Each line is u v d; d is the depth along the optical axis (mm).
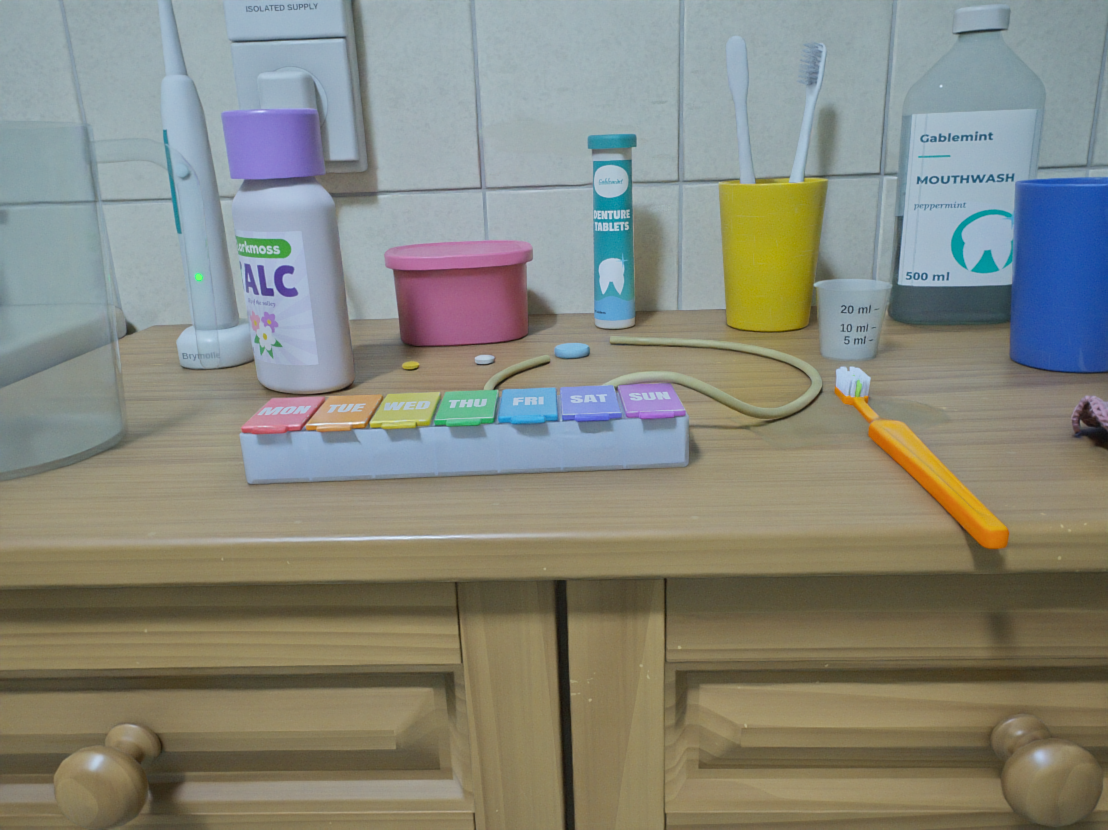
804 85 647
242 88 633
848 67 643
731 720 343
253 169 453
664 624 328
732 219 592
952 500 305
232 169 461
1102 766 349
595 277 630
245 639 336
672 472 356
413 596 328
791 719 341
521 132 664
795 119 655
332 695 350
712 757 352
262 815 362
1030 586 318
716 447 383
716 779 358
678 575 309
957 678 340
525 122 662
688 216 679
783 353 523
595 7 636
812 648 329
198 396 496
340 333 487
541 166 671
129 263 705
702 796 354
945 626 324
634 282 633
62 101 669
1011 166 568
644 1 634
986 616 322
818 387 450
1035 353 486
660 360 539
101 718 353
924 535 300
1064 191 450
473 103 659
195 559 313
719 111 655
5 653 342
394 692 349
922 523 302
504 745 347
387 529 313
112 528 322
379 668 339
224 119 453
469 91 656
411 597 328
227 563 313
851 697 341
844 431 395
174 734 352
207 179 541
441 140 668
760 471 354
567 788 376
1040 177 661
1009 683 339
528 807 356
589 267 693
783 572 307
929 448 373
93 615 335
